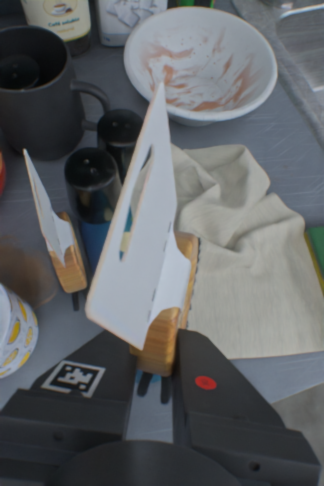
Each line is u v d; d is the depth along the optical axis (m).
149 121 0.076
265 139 0.416
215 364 0.138
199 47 0.427
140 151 0.073
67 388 0.110
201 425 0.092
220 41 0.418
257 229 0.338
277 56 0.473
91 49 0.459
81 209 0.307
